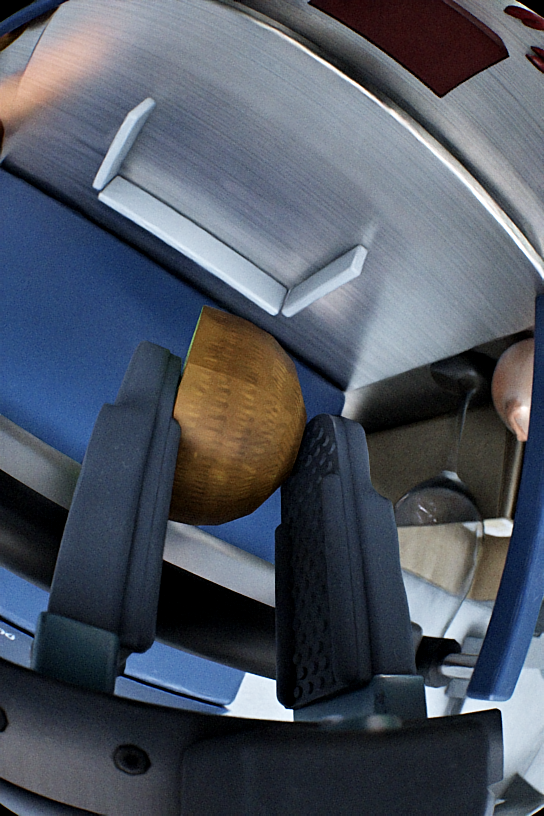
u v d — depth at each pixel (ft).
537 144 0.666
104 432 0.284
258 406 0.351
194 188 0.997
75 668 0.180
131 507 0.260
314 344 1.376
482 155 0.755
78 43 0.647
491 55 0.430
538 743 3.029
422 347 1.211
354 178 0.841
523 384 1.013
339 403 1.493
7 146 0.980
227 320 0.384
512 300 0.946
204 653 0.380
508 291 0.930
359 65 0.678
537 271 0.846
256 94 0.729
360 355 1.342
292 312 1.152
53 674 0.172
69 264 1.126
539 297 0.881
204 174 0.951
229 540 1.220
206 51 0.655
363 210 0.905
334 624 0.282
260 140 0.828
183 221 1.081
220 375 0.343
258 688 1.840
